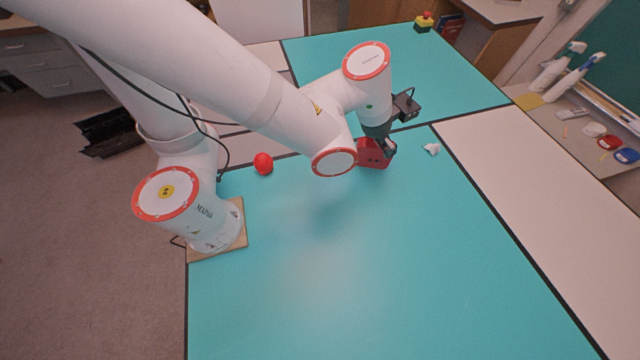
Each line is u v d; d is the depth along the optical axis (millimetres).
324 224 596
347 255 555
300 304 498
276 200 631
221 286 515
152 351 1102
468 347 462
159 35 157
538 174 690
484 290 518
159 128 375
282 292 510
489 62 1269
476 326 482
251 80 209
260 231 584
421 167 697
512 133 778
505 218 612
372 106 391
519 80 1280
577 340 471
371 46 348
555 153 734
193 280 521
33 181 1590
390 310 495
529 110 1034
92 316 1174
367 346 461
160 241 1383
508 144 752
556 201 642
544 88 1078
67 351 1097
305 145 292
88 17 137
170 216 362
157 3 152
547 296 514
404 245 570
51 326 1149
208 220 440
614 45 904
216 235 493
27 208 1483
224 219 498
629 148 880
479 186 664
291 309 493
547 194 654
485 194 651
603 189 665
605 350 463
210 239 490
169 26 159
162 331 1145
